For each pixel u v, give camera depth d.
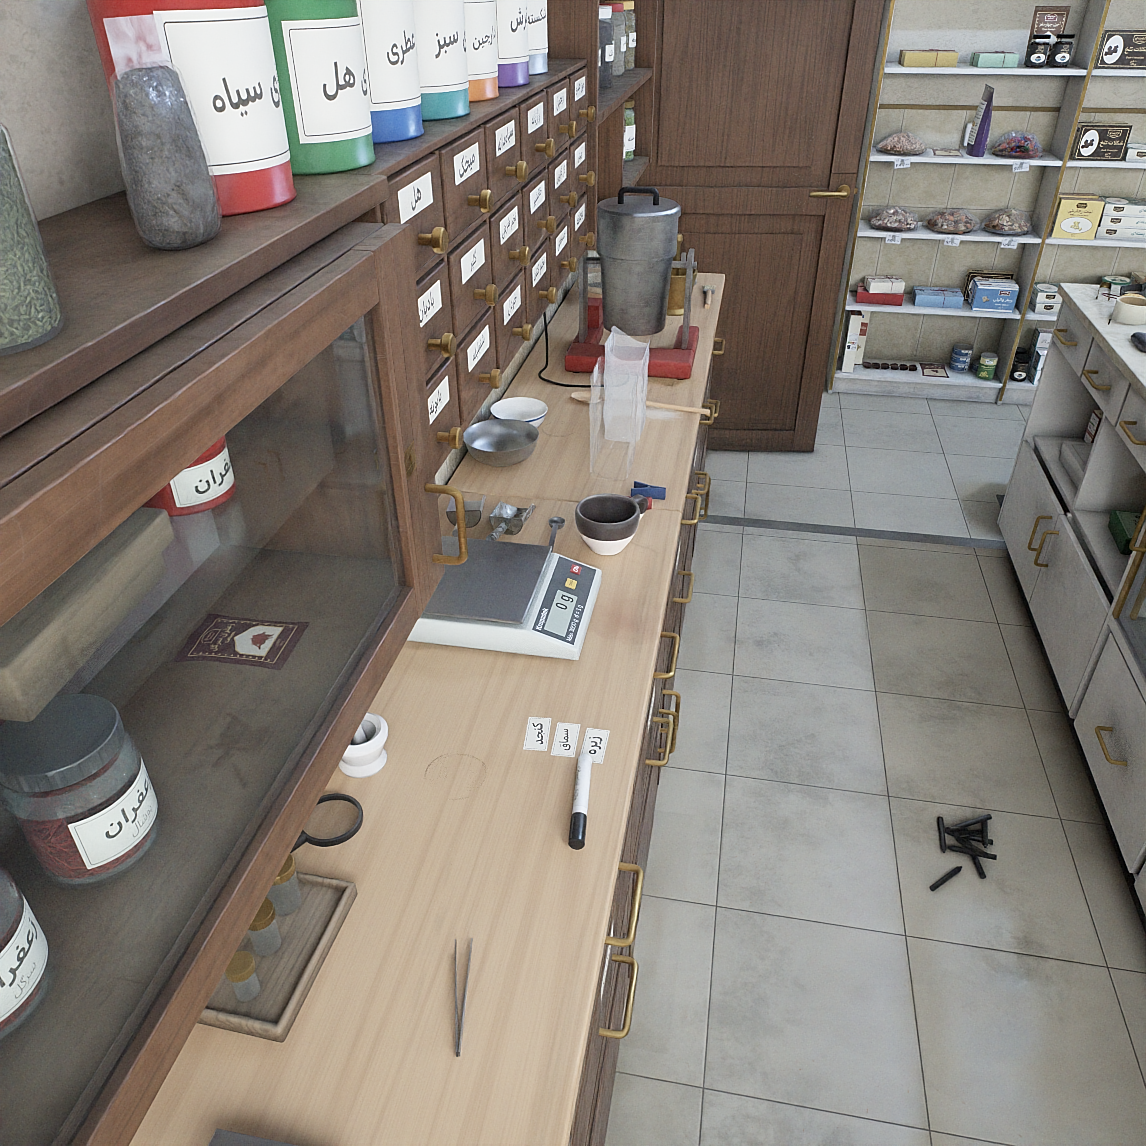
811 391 3.713
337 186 0.793
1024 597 2.964
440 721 1.217
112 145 0.774
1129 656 2.062
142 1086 0.508
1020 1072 1.726
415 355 0.816
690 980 1.885
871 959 1.922
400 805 1.097
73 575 0.574
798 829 2.208
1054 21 3.575
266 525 0.956
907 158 3.783
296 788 0.666
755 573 3.120
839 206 3.319
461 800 1.103
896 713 2.542
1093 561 2.643
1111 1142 1.624
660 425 1.976
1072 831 2.198
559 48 1.746
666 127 3.220
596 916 0.969
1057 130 3.793
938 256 4.182
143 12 0.626
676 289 2.527
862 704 2.574
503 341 1.336
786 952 1.937
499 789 1.117
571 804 1.097
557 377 2.204
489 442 1.876
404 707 1.240
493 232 1.228
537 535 1.605
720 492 3.590
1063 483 2.696
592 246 1.937
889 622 2.888
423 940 0.946
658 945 1.952
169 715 0.762
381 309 0.730
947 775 2.350
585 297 2.216
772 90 3.135
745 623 2.888
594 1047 1.161
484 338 1.234
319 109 0.810
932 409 4.229
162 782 0.700
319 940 0.927
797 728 2.496
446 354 1.013
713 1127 1.649
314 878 0.987
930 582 3.069
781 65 3.092
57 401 0.458
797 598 2.998
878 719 2.523
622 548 1.542
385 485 0.798
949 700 2.585
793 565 3.160
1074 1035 1.785
